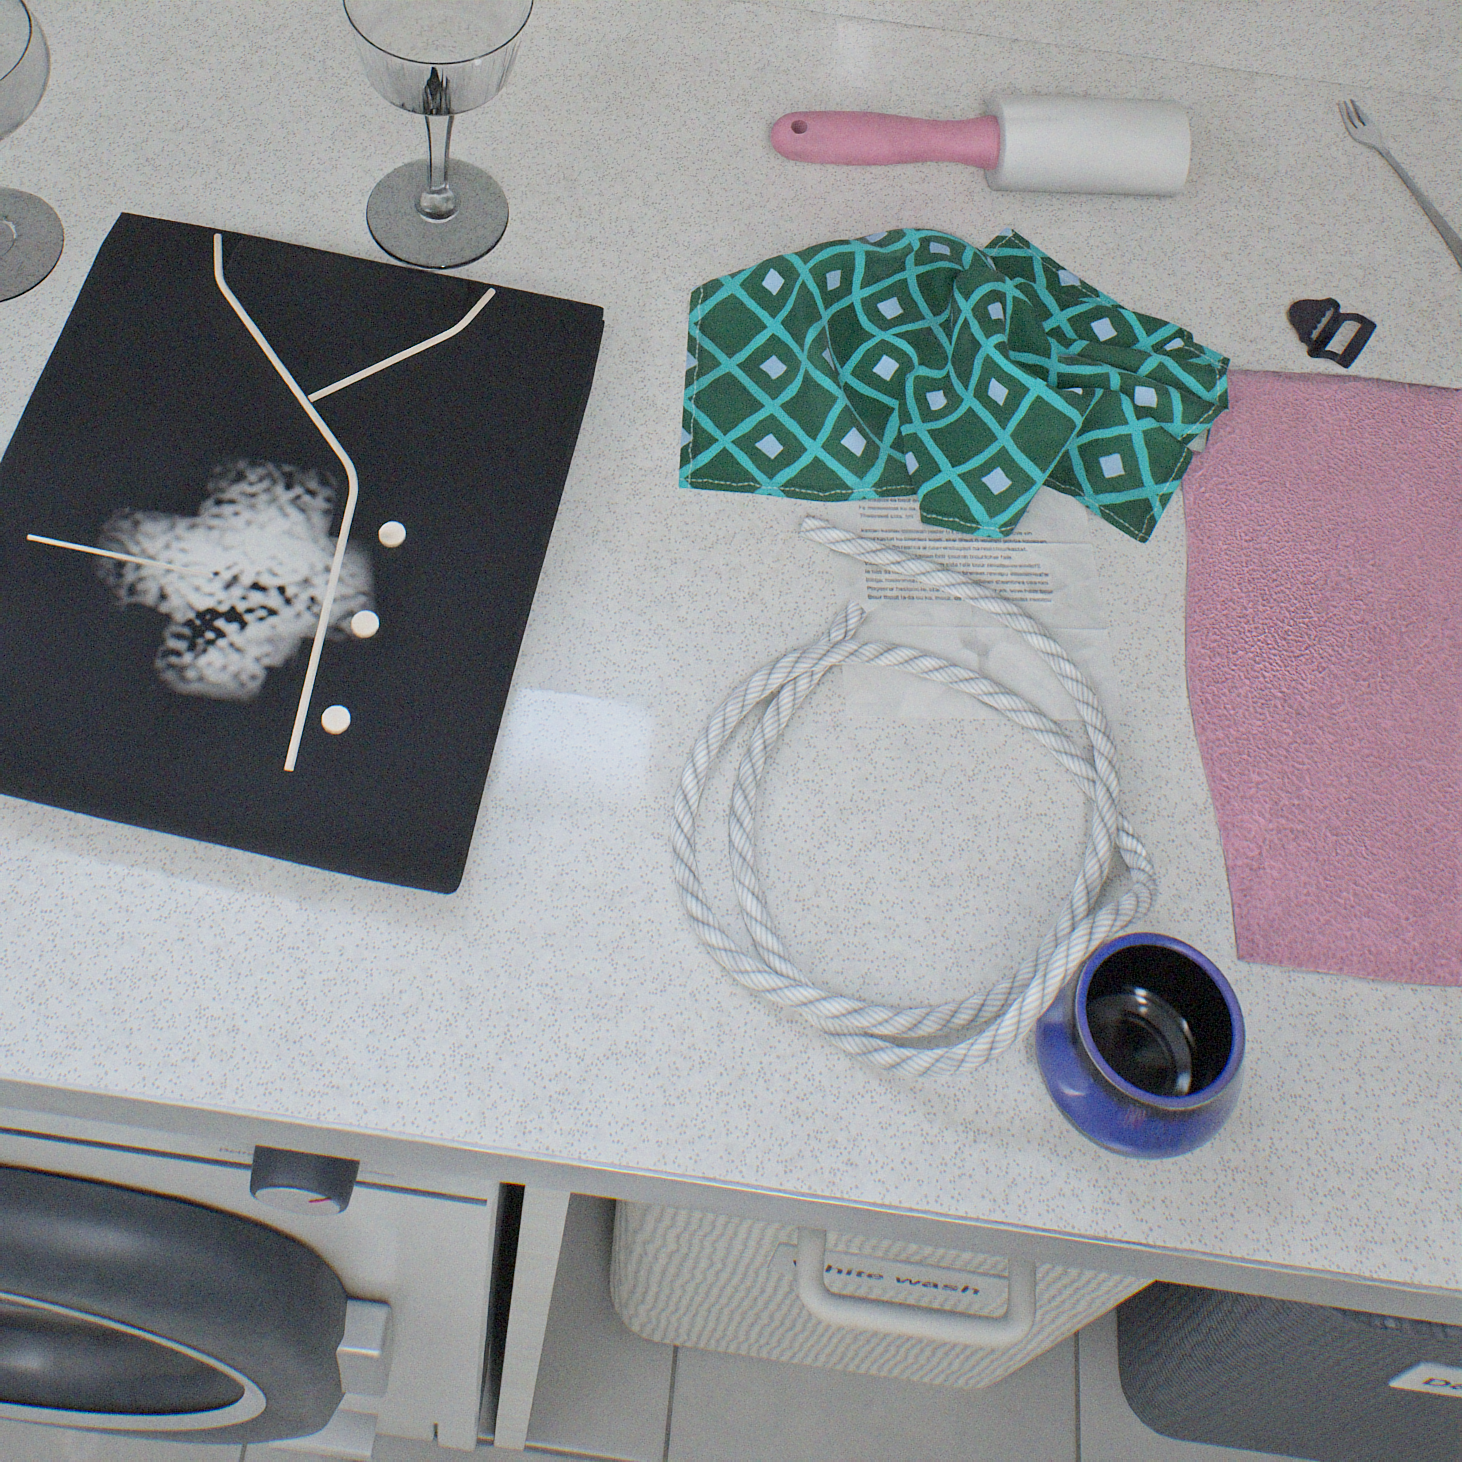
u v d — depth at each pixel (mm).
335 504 966
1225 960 895
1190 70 1232
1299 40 1210
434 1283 1137
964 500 1013
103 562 936
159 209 1111
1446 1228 833
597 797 921
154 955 864
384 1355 1163
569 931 883
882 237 1092
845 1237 1252
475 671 917
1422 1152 851
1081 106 1138
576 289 1097
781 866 907
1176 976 867
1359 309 1126
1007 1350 1449
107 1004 850
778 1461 1542
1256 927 900
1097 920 841
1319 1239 827
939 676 961
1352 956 895
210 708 899
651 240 1121
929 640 981
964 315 1061
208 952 866
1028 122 1128
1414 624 1002
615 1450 1539
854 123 1136
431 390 1009
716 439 1042
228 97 1164
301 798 875
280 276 1043
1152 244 1145
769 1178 826
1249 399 1077
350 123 1159
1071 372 1043
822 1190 825
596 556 997
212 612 927
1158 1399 1516
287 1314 1081
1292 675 978
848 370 1071
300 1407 1195
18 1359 1324
